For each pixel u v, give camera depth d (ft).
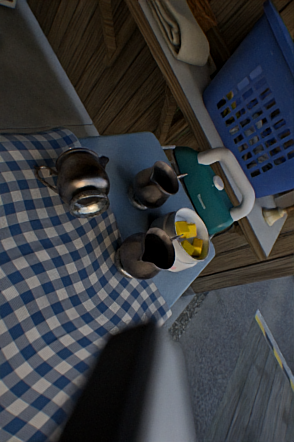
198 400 5.472
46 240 1.103
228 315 7.329
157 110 4.486
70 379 0.995
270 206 3.362
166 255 1.284
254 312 8.497
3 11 5.011
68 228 1.197
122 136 1.703
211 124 2.779
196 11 2.974
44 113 4.942
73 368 1.017
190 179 2.098
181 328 5.793
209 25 3.170
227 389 6.272
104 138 1.572
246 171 2.796
